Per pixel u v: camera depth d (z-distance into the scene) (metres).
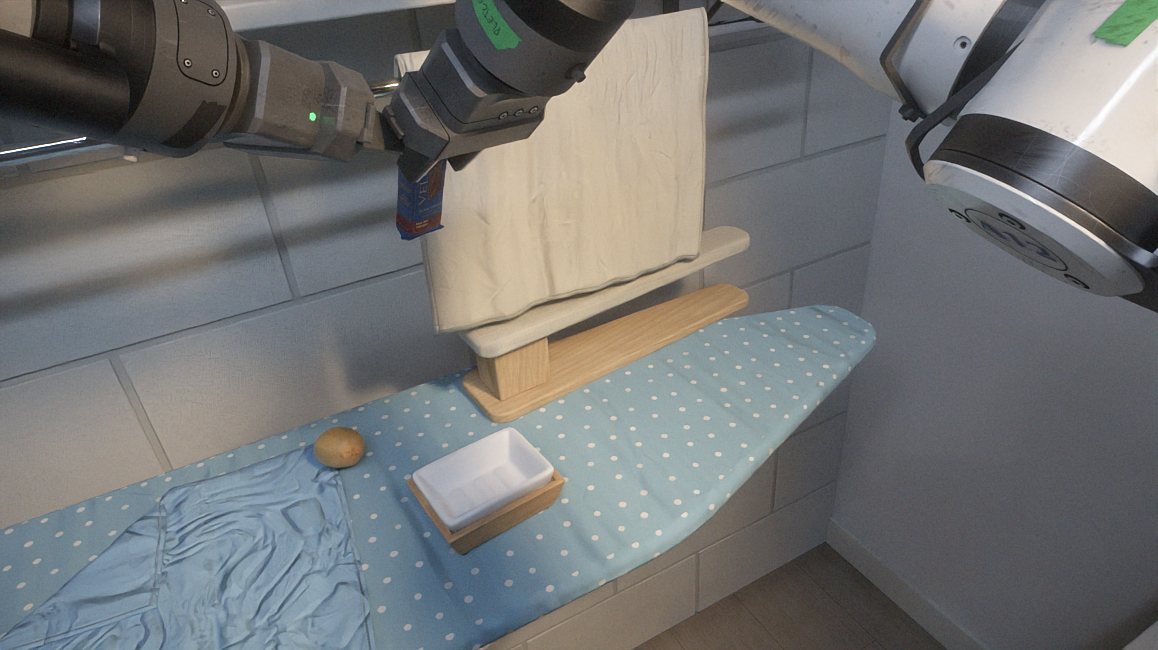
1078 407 1.109
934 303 1.288
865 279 1.412
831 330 0.947
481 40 0.418
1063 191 0.208
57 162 0.704
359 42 0.791
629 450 0.771
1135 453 1.053
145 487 0.774
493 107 0.464
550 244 0.781
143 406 0.843
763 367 0.885
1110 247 0.208
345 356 0.941
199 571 0.666
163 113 0.350
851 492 1.651
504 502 0.661
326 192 0.841
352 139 0.423
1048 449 1.176
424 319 0.975
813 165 1.210
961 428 1.319
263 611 0.616
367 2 0.596
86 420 0.818
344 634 0.592
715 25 0.790
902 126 1.236
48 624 0.623
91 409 0.816
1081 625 1.221
